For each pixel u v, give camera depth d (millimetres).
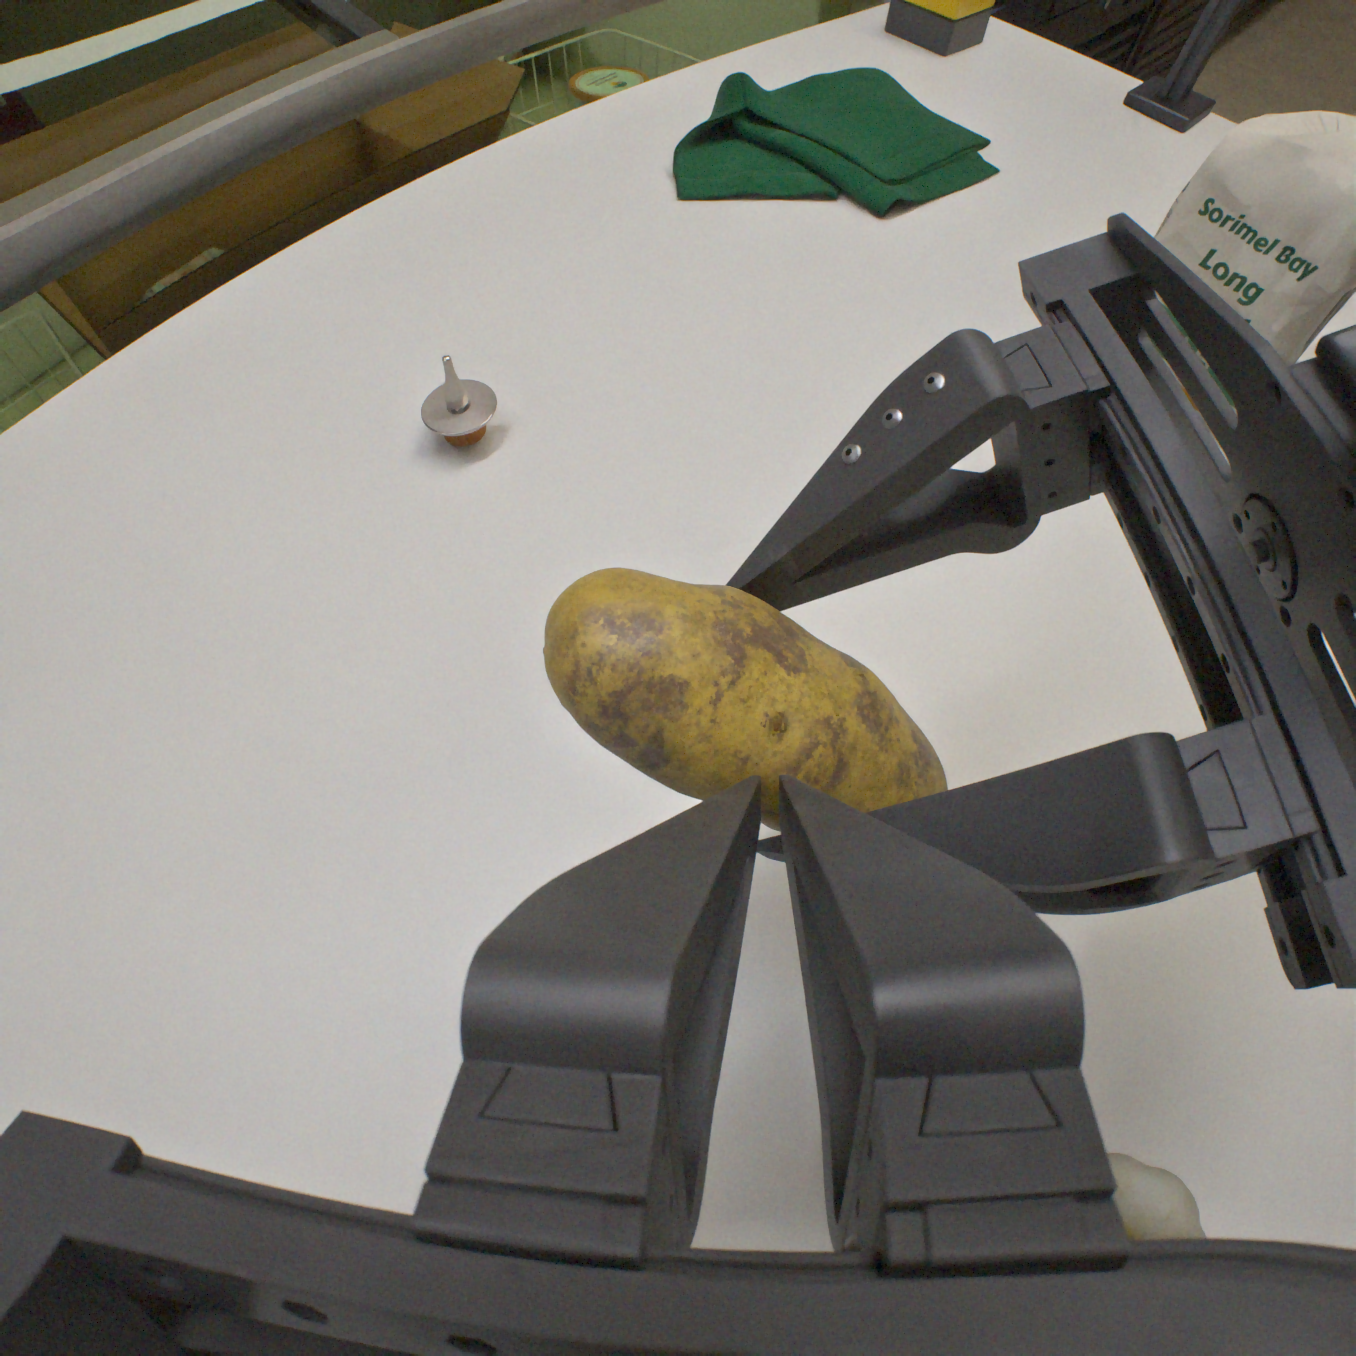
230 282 425
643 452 358
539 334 394
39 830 277
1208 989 253
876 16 615
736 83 455
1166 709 303
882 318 403
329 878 273
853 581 177
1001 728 300
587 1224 56
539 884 274
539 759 294
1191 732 298
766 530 339
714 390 376
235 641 315
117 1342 59
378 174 608
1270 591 129
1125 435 132
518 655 313
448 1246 57
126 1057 242
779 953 264
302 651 313
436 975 259
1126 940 262
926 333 399
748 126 467
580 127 497
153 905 267
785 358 387
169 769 290
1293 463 106
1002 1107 61
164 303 556
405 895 271
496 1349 52
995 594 326
